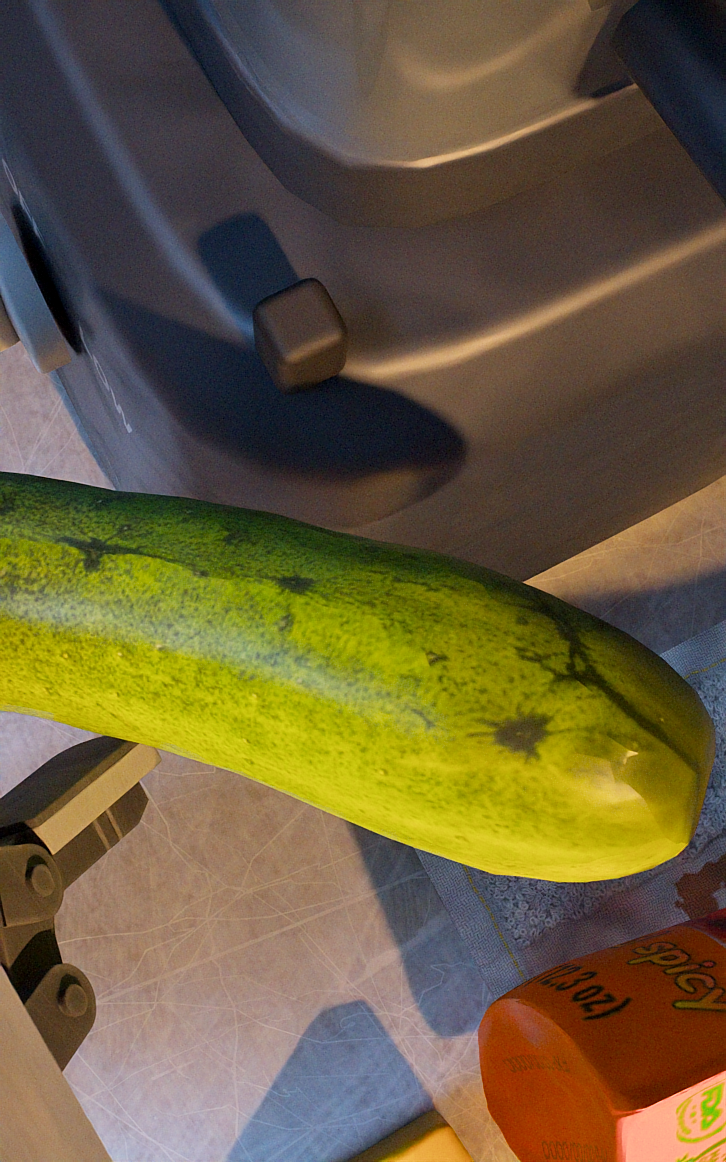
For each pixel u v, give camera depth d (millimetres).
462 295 355
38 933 292
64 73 364
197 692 292
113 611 294
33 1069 129
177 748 305
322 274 355
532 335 357
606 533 493
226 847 503
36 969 288
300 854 503
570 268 357
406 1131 472
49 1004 283
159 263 359
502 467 387
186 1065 492
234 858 503
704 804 504
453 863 500
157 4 366
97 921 498
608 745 280
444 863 499
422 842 296
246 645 288
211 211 357
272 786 302
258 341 342
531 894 498
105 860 502
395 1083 492
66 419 524
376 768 285
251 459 369
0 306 427
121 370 389
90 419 478
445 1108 491
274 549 296
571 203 359
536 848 287
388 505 386
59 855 302
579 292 357
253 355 355
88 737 508
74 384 476
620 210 359
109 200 363
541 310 356
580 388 370
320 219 358
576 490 433
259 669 287
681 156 362
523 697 282
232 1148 488
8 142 388
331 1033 494
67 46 364
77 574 296
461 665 283
